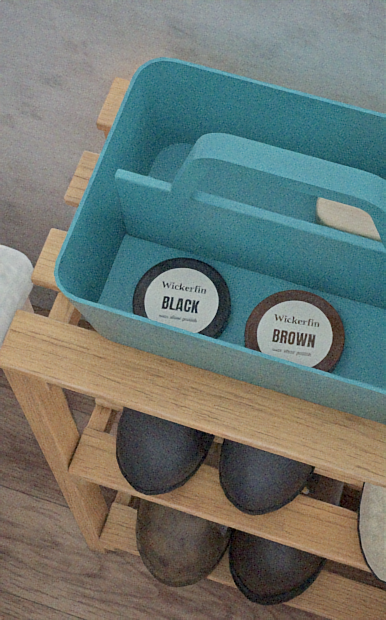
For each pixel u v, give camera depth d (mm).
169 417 1027
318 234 971
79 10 1115
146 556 1476
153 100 1065
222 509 1267
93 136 1305
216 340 941
